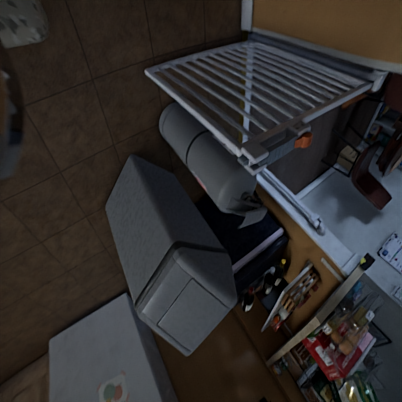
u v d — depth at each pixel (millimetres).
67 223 1139
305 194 2777
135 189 1016
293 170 2362
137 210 968
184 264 743
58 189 1009
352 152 2921
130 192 1042
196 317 781
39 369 1524
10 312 1227
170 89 733
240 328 2178
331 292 1203
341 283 1070
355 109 2505
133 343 1488
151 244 853
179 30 928
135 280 879
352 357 1073
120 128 1037
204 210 1571
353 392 1165
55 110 822
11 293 1158
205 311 770
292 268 1512
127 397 1274
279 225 1483
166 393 1463
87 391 1305
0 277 1066
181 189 1263
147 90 1008
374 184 2419
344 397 1167
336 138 2625
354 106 2439
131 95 978
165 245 797
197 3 899
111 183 1176
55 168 947
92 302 1638
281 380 1762
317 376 1295
